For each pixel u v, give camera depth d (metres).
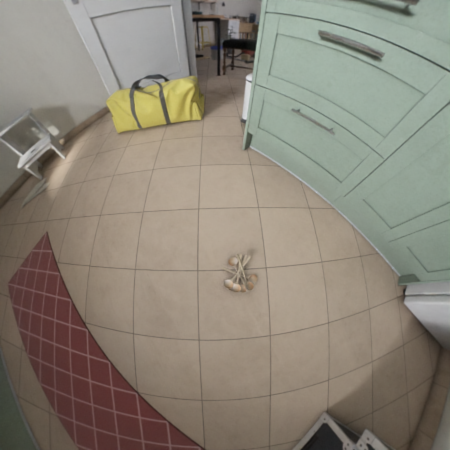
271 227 0.726
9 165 0.746
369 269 0.630
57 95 0.759
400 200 0.388
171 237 0.708
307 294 0.605
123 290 0.612
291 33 0.265
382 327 0.503
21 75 0.468
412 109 0.201
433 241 0.331
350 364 0.455
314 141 0.551
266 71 0.432
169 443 0.332
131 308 0.584
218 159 0.890
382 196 0.449
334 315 0.559
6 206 0.829
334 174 0.587
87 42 0.482
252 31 3.050
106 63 0.666
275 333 0.549
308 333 0.538
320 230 0.719
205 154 0.908
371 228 0.631
